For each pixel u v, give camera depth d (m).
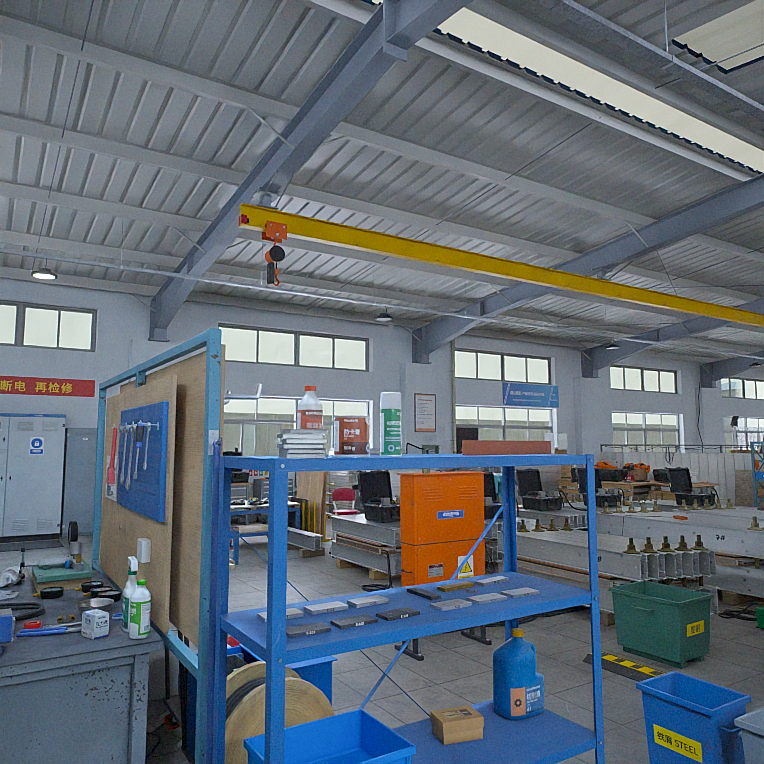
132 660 2.271
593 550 2.138
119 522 3.121
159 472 2.406
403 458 1.757
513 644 2.271
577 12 3.376
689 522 6.511
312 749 1.904
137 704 2.263
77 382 10.891
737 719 2.494
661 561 5.267
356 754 1.949
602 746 2.079
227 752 2.113
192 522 2.265
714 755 2.587
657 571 5.194
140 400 2.861
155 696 3.511
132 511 2.877
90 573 3.110
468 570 4.796
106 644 2.235
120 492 3.038
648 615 4.434
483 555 4.893
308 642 1.591
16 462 9.800
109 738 2.251
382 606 1.943
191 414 2.351
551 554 5.944
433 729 2.091
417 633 1.731
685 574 5.331
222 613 1.864
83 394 10.925
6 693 2.098
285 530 1.547
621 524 7.149
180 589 2.348
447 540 4.718
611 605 5.359
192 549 2.247
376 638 1.661
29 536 9.851
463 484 4.844
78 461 10.423
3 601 2.842
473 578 2.347
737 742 2.681
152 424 2.451
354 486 7.823
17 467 9.801
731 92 4.158
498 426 16.217
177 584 2.386
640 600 4.486
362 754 1.949
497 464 1.943
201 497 2.191
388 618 1.782
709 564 5.329
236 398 2.260
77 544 3.252
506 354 16.671
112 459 3.017
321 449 1.694
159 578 2.398
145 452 2.430
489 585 2.232
